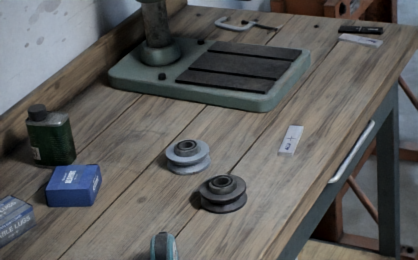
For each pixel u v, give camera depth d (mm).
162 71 2270
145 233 1758
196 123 2102
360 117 2065
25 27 2166
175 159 1914
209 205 1795
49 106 2188
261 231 1724
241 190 1790
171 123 2114
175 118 2132
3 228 1757
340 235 3100
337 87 2178
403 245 3027
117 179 1933
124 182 1920
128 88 2268
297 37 2441
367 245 3047
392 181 2582
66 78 2233
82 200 1851
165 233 1631
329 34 2436
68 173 1895
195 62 2275
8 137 2070
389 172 2572
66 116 1959
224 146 2002
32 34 2193
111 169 1970
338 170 2024
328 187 2076
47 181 1959
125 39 2443
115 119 2162
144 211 1822
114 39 2396
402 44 2337
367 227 3215
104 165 1987
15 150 2085
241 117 2104
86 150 2050
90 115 2190
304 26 2496
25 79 2192
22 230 1795
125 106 2210
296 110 2104
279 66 2207
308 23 2510
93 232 1779
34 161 2034
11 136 2078
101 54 2352
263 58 2253
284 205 1788
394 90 2459
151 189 1887
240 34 2495
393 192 2598
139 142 2055
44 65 2250
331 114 2071
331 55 2327
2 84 2121
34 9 2187
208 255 1679
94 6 2403
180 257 1682
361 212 3294
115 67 2318
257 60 2247
